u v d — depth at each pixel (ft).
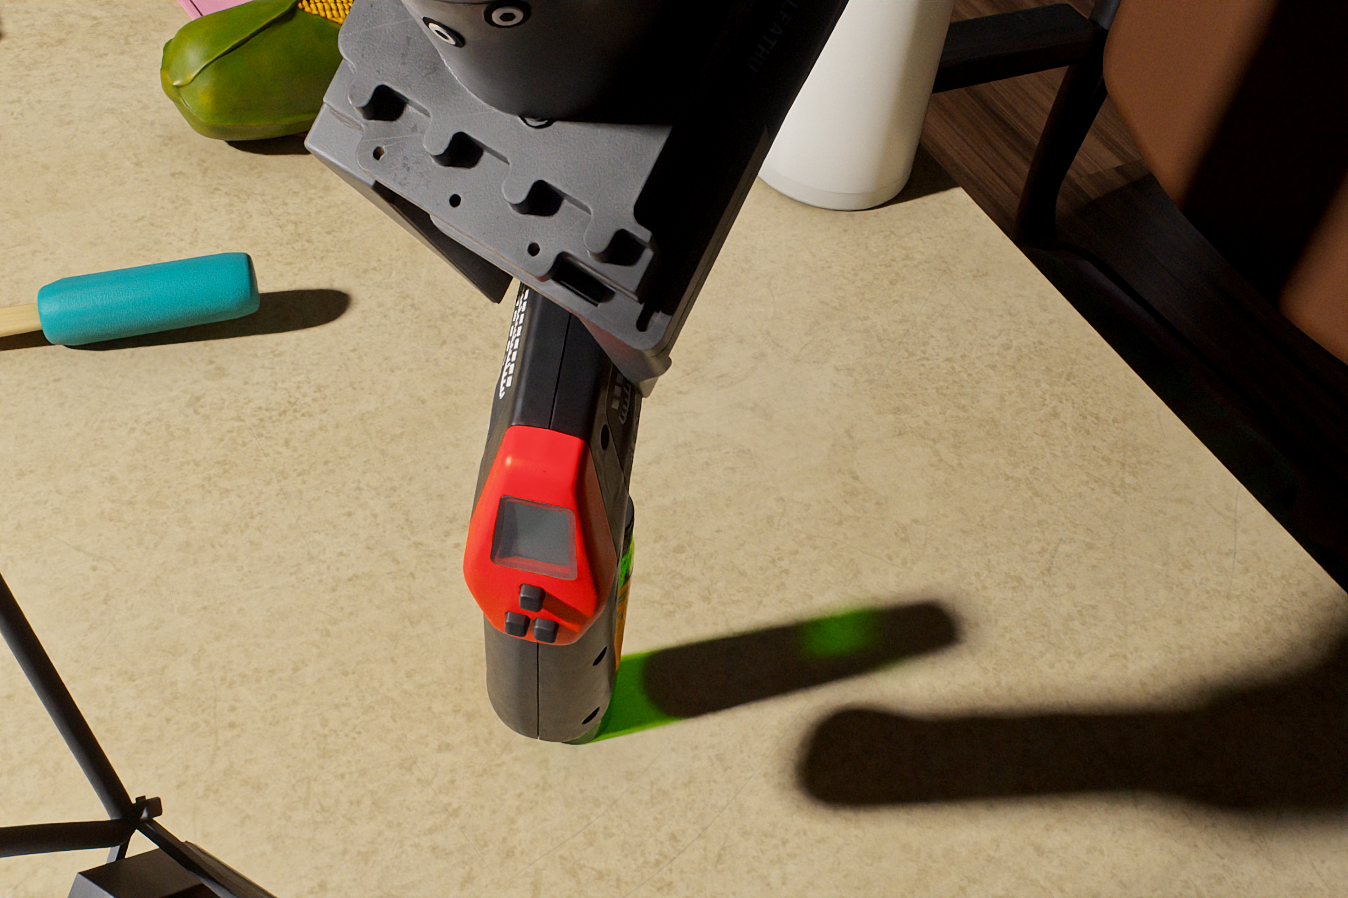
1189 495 2.299
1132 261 7.037
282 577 1.953
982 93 7.865
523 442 1.141
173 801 1.719
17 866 1.645
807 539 2.127
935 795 1.867
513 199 0.949
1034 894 1.794
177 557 1.951
